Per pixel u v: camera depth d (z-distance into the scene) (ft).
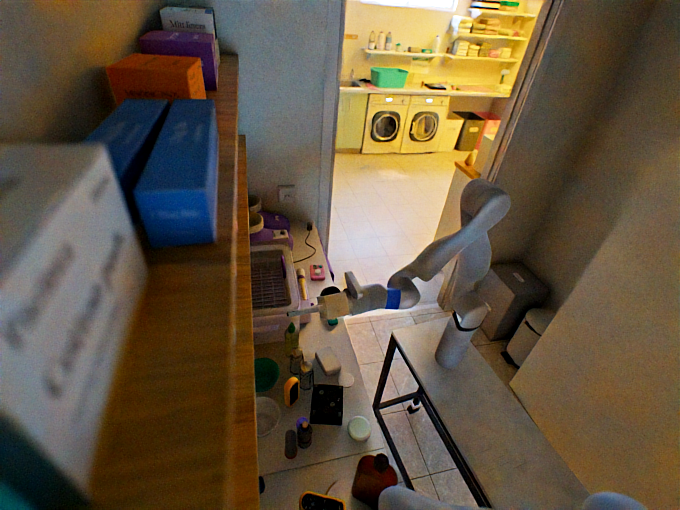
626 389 4.478
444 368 4.129
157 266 0.993
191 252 1.056
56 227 0.506
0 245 0.423
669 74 4.982
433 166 16.024
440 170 15.701
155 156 1.136
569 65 5.360
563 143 6.256
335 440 3.081
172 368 0.737
